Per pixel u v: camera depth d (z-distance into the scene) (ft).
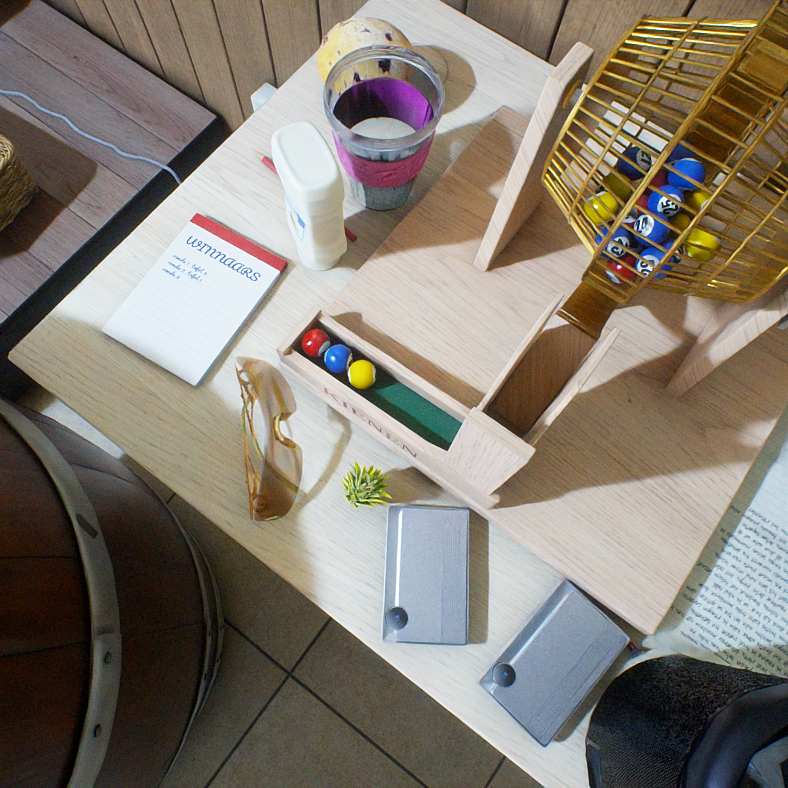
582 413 1.794
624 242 1.450
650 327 1.880
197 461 1.814
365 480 1.666
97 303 1.957
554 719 1.584
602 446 1.766
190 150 4.301
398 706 3.830
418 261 1.930
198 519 4.141
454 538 1.713
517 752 1.606
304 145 1.585
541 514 1.705
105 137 4.247
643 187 1.129
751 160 1.098
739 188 2.138
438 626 1.644
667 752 1.208
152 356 1.879
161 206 2.067
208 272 1.967
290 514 1.774
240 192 2.089
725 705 1.168
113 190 4.124
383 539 1.759
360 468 1.672
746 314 1.525
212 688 3.837
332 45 2.002
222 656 3.893
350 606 1.704
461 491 1.708
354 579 1.725
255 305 1.944
